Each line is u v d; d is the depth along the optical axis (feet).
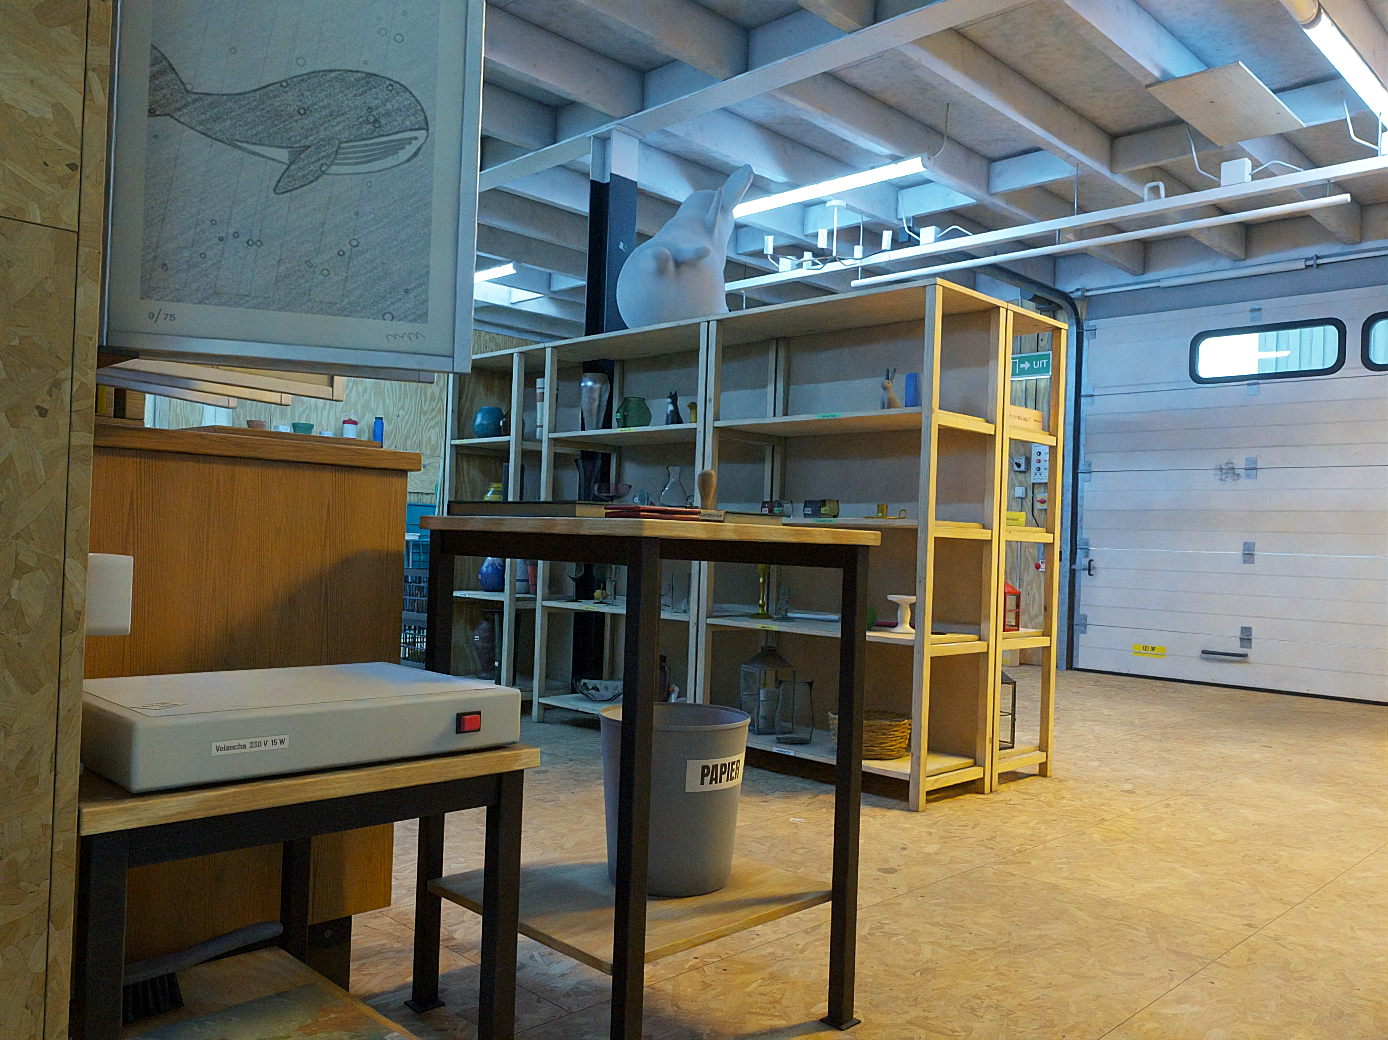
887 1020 5.560
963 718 11.105
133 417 4.923
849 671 5.494
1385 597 18.811
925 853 8.643
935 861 8.431
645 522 4.392
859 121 15.208
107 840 2.965
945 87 13.489
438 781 3.656
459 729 3.739
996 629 10.940
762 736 11.777
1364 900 7.837
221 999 4.472
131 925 4.754
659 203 20.423
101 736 3.184
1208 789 11.437
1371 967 6.534
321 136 3.490
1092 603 22.480
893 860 8.417
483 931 3.935
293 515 5.242
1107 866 8.463
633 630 4.461
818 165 17.641
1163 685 20.652
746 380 13.372
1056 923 7.113
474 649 16.196
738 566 13.361
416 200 3.568
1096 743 13.998
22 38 2.756
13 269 2.750
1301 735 15.247
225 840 3.208
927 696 10.050
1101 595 22.352
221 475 4.996
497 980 3.885
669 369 14.345
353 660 5.477
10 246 2.745
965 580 11.143
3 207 2.733
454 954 6.226
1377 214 19.211
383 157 3.540
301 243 3.473
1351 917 7.448
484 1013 3.914
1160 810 10.406
